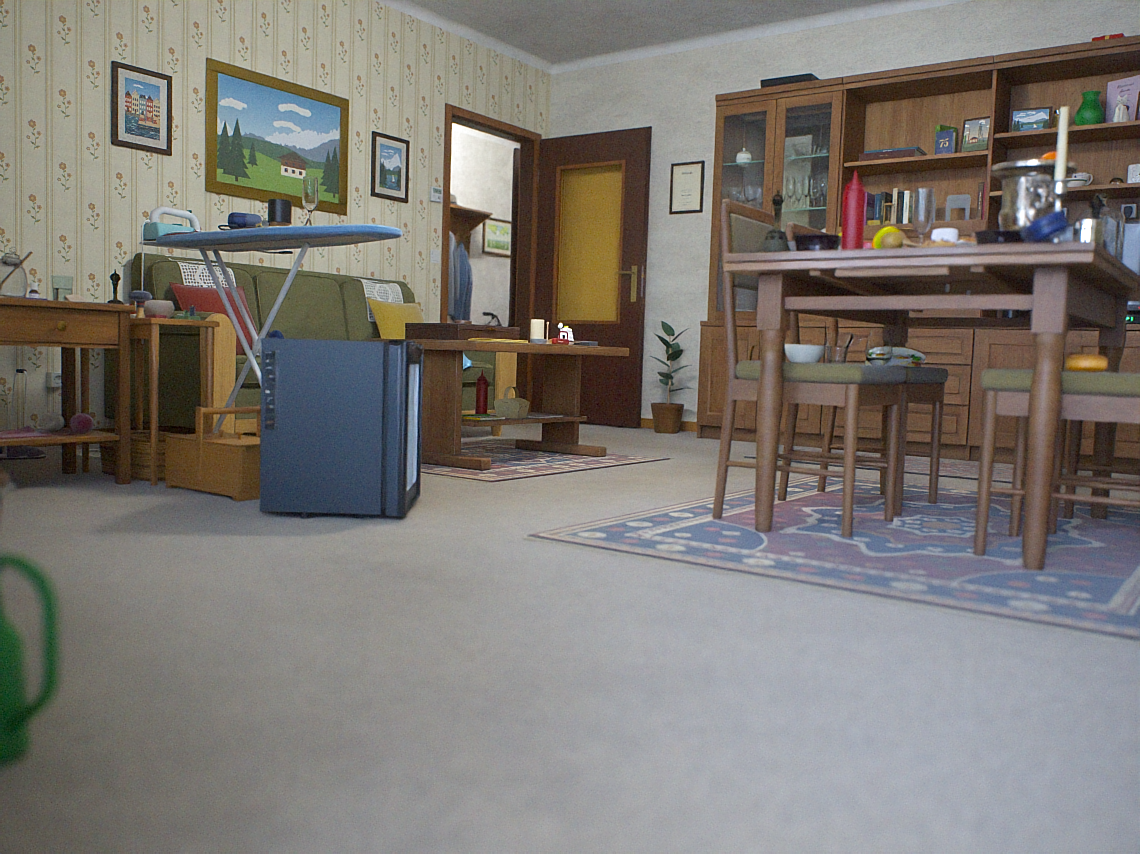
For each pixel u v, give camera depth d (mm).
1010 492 2432
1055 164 2420
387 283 5739
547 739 1219
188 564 2119
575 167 6814
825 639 1703
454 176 9051
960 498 3566
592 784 1094
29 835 937
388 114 5876
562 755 1171
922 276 2603
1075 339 4758
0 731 1076
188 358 4117
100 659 1466
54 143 4307
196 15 4814
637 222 6562
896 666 1561
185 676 1404
